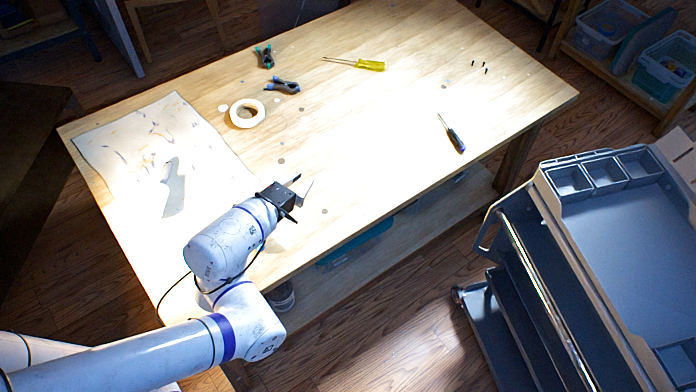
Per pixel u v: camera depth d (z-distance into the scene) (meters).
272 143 1.706
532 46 3.355
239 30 3.359
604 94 3.121
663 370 1.149
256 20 3.422
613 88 3.153
